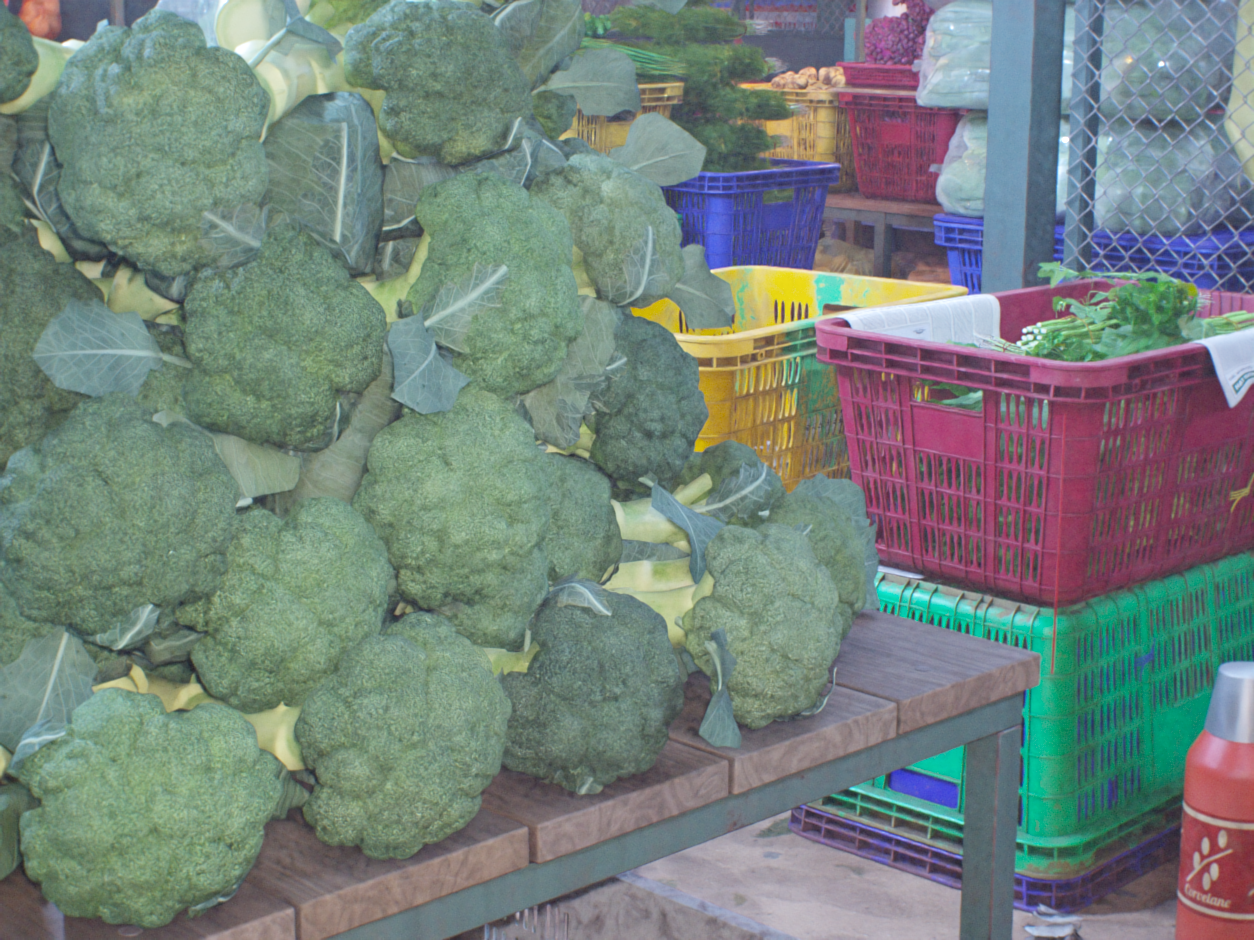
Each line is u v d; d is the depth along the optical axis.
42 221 1.809
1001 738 1.917
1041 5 4.116
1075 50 4.119
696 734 1.711
